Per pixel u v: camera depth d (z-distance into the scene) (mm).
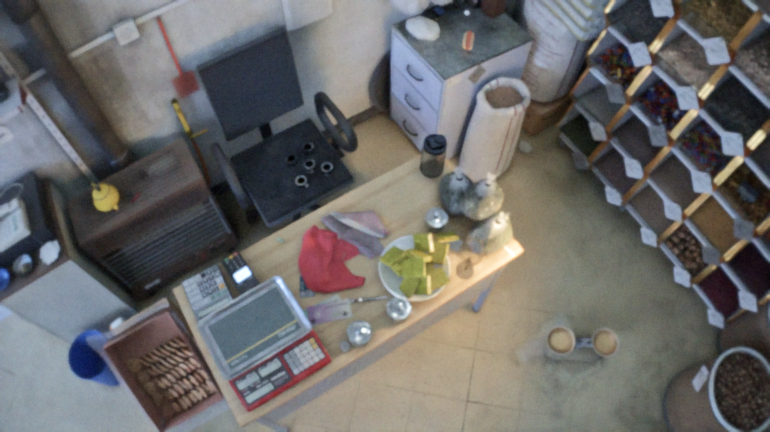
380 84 2908
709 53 1712
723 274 2378
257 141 2706
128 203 2006
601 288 2611
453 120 2646
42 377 2300
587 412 2290
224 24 1988
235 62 2031
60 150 1935
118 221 1964
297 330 1614
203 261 2581
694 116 2015
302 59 2421
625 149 2465
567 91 2911
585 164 2786
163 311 2013
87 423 2204
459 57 2348
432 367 2408
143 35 1789
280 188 2341
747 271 2100
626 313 2540
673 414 2177
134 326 2007
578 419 2274
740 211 1976
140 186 2048
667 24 1885
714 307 2425
